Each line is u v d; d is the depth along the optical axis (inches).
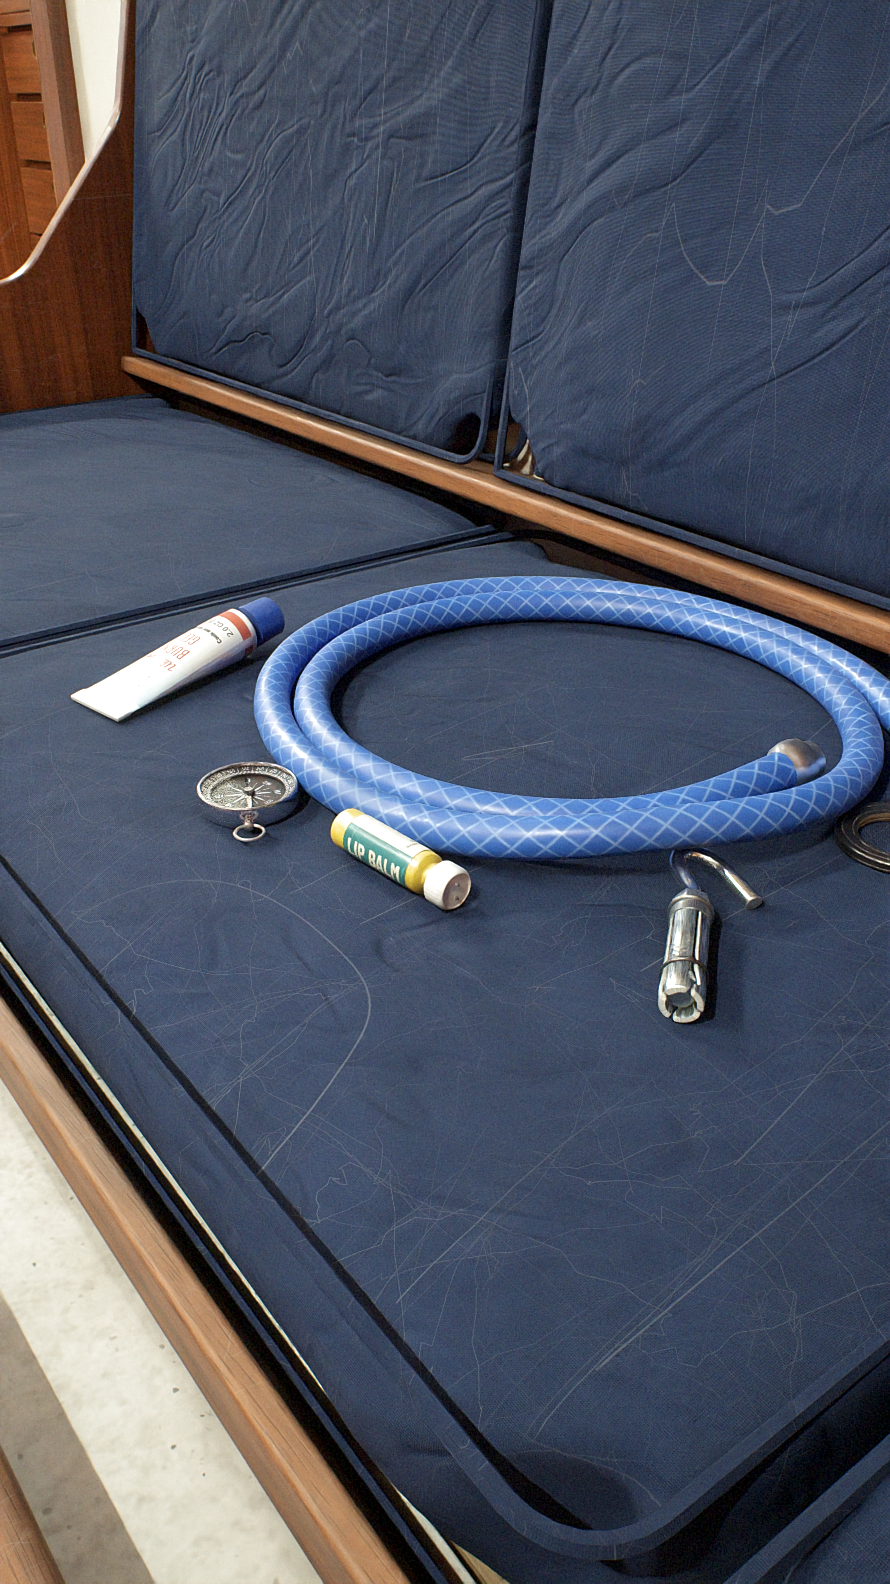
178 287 46.57
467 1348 12.92
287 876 19.79
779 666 25.96
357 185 37.04
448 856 20.31
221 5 41.18
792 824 19.68
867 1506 11.24
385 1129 15.28
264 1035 16.89
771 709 24.97
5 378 48.81
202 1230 18.02
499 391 34.31
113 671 26.68
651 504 30.47
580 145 30.03
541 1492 12.32
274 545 34.44
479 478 34.85
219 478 39.96
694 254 27.74
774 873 19.83
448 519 36.80
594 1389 12.23
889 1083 15.79
